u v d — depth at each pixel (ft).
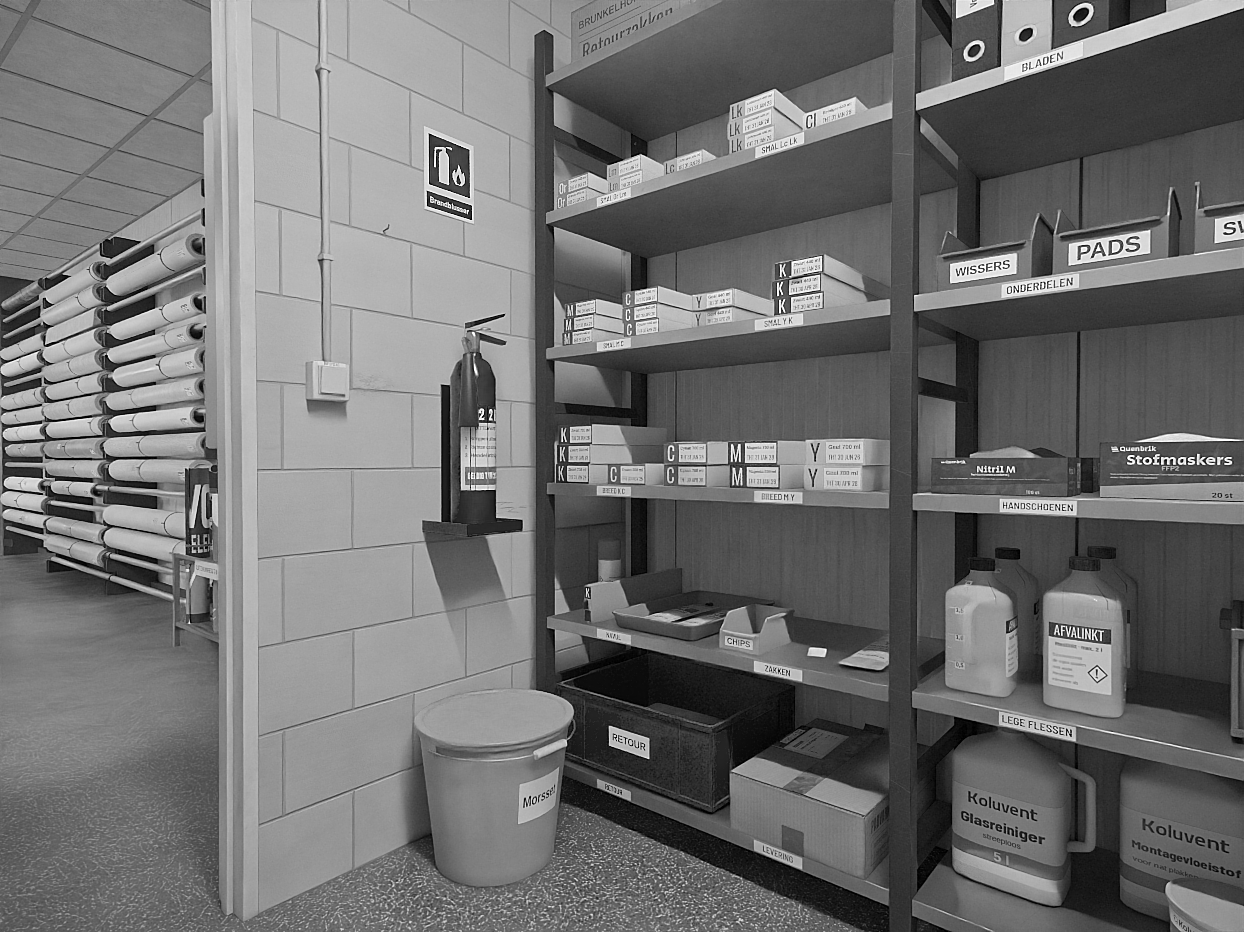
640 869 5.357
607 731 6.022
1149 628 4.799
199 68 10.777
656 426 7.424
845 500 4.592
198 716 8.569
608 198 5.852
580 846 5.673
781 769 5.194
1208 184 4.585
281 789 4.950
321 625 5.151
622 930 4.671
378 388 5.474
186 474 11.647
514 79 6.475
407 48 5.646
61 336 18.080
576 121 7.083
